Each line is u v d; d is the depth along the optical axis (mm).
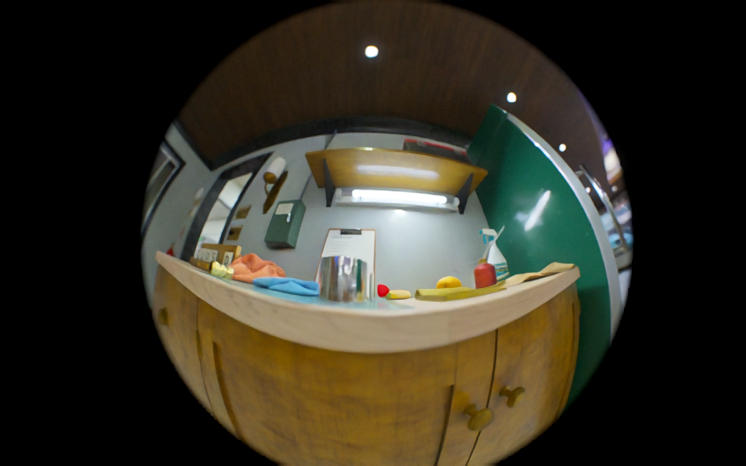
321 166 558
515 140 379
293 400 65
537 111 425
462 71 426
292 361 83
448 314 99
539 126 553
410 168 598
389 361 96
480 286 370
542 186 307
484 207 726
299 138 948
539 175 309
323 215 632
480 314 100
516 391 53
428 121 949
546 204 303
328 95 673
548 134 560
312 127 916
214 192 727
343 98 726
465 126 920
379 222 641
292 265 523
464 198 670
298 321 86
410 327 94
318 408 67
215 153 670
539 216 346
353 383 83
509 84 357
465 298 169
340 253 522
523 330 107
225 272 148
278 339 90
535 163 312
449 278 374
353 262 171
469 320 97
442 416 69
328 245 541
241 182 1487
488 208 690
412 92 694
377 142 939
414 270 567
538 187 329
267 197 642
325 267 163
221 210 2002
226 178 861
